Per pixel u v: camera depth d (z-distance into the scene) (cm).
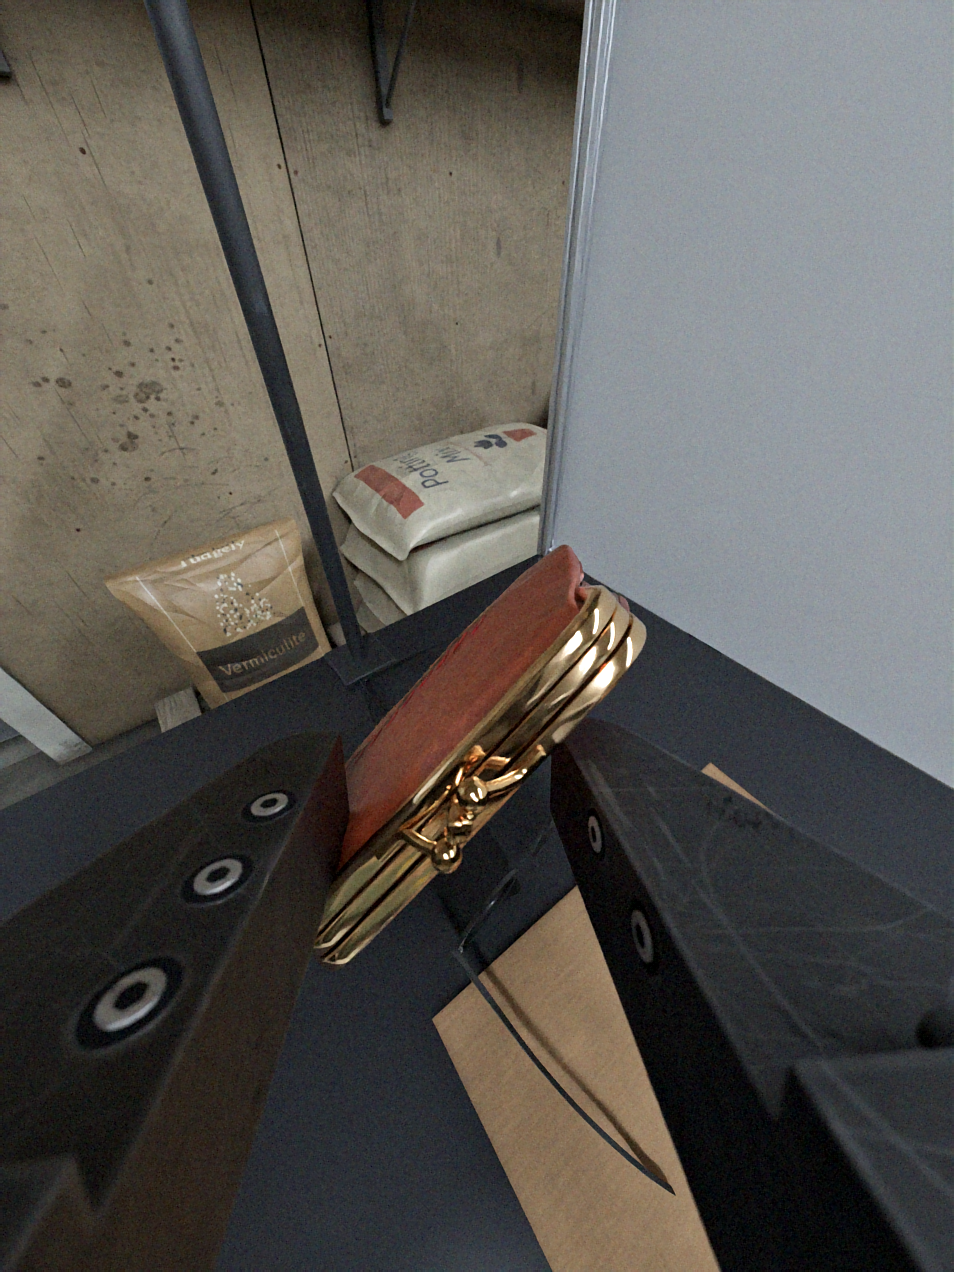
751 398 37.5
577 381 50.1
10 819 37.0
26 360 83.6
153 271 87.4
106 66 72.5
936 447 30.2
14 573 99.0
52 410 89.1
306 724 43.8
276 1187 22.8
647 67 33.7
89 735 128.5
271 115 86.1
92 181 77.5
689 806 7.1
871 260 28.9
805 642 42.7
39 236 77.2
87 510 100.8
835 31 26.3
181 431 103.5
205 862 6.1
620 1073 25.3
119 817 37.0
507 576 62.2
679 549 49.1
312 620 118.4
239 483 116.9
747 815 6.9
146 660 126.9
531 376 156.0
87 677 119.8
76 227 79.0
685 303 38.3
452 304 126.0
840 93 27.1
